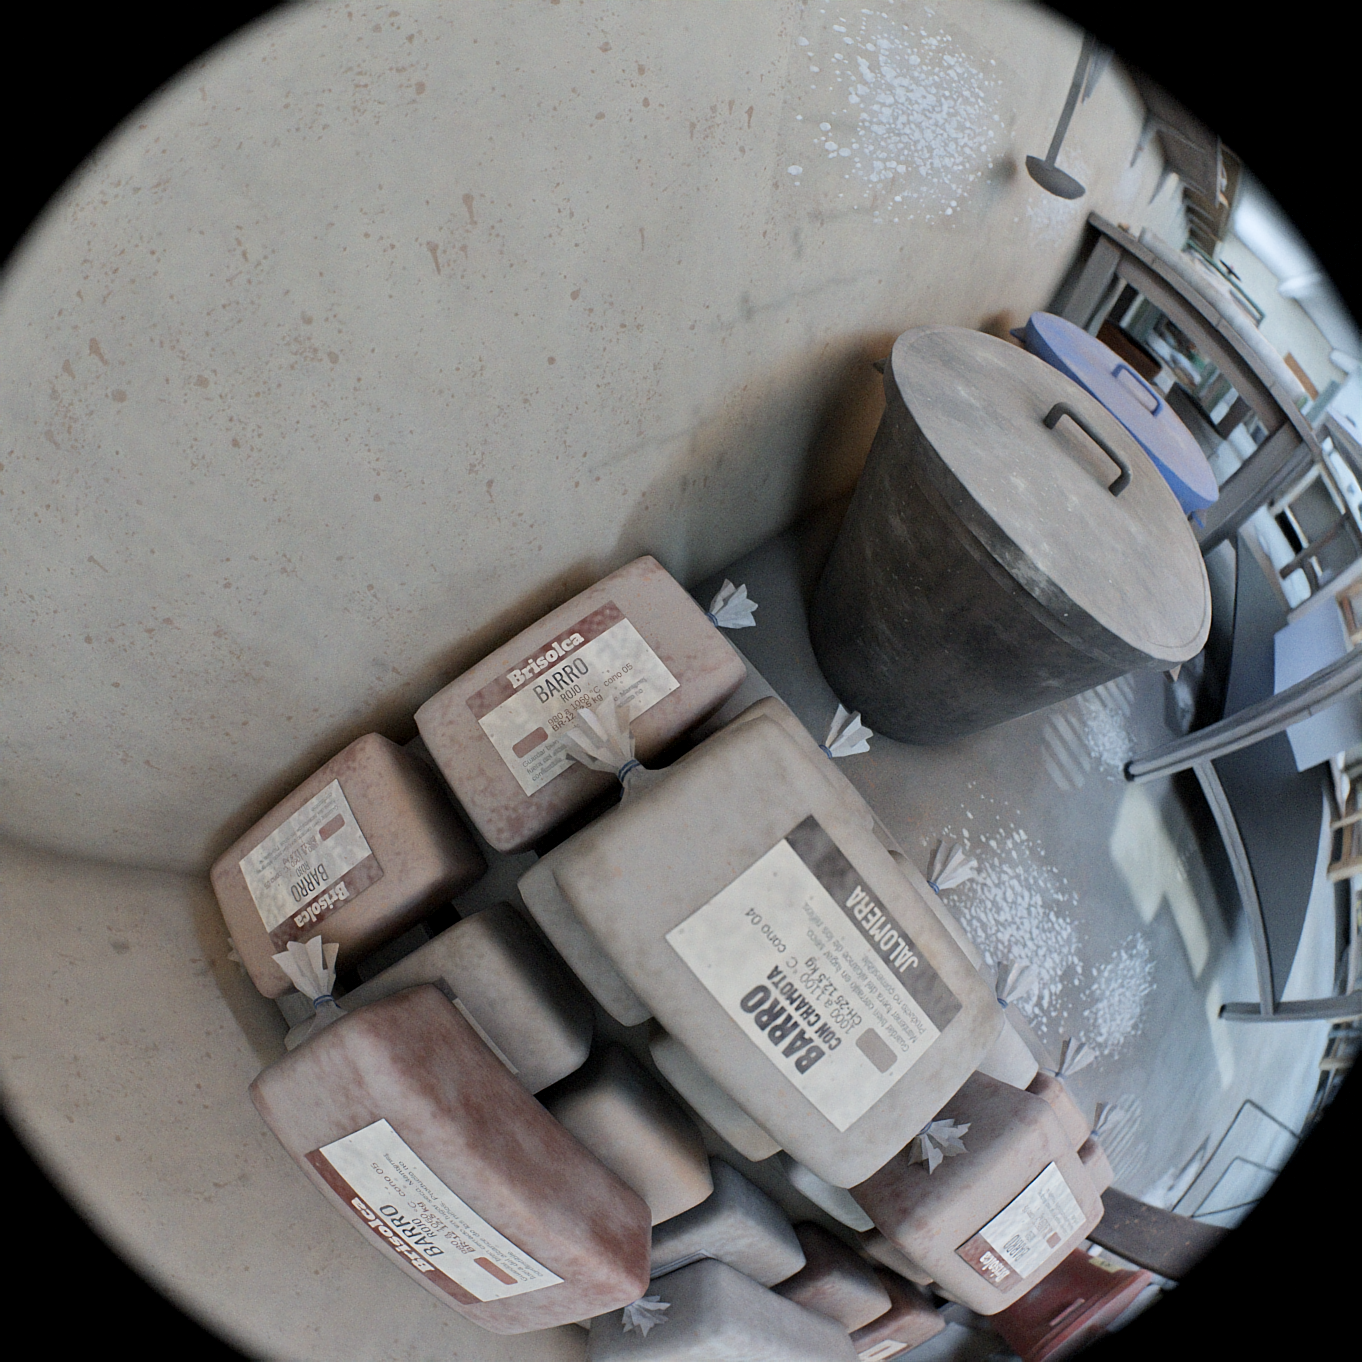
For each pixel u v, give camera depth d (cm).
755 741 27.6
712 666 44.1
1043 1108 18.7
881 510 44.1
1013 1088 23.1
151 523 16.3
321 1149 16.0
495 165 14.0
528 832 39.2
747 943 22.6
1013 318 61.9
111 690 19.7
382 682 45.7
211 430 16.0
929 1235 14.6
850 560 54.9
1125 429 37.7
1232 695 49.9
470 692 41.7
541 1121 26.3
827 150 20.2
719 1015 21.0
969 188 27.0
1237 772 44.3
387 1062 20.0
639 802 26.0
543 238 20.1
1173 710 73.6
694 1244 24.3
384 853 36.7
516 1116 24.7
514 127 12.1
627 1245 17.8
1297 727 43.2
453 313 21.5
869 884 24.5
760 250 28.8
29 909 11.4
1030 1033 41.3
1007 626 35.3
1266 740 46.4
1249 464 38.2
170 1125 13.1
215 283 9.9
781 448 59.3
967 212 31.0
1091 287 49.7
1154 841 63.0
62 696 15.4
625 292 27.1
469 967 33.6
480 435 31.0
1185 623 27.0
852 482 85.1
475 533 39.0
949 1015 21.1
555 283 23.6
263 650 30.8
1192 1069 38.9
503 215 17.3
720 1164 35.6
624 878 23.6
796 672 74.2
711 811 25.5
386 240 14.7
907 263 37.1
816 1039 20.5
